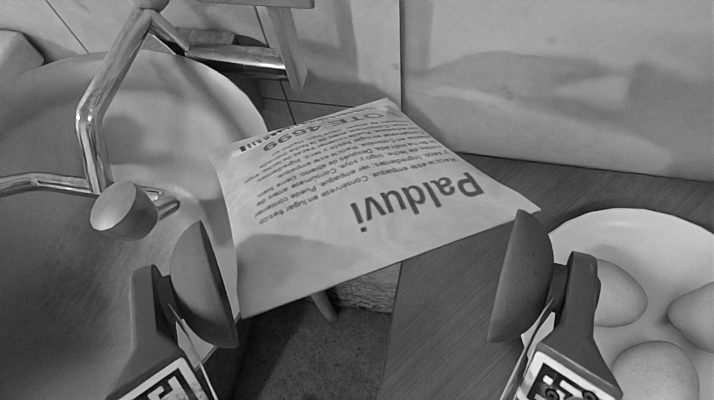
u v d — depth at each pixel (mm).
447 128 477
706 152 430
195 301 127
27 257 366
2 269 354
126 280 367
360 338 1164
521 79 398
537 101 417
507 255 123
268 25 393
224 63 362
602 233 438
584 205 463
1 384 298
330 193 164
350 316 1191
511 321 125
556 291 129
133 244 380
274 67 355
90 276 371
